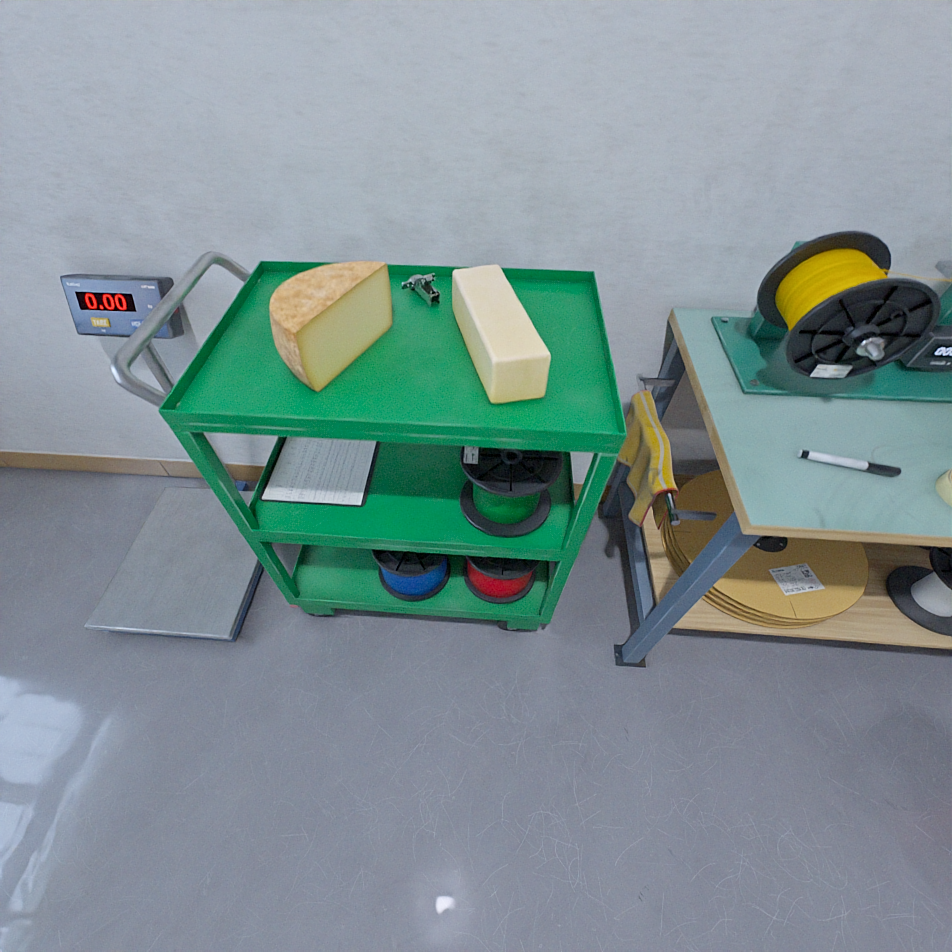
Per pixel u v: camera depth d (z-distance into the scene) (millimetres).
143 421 1589
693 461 1528
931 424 866
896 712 1285
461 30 768
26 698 1327
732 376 955
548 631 1431
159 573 1459
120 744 1253
